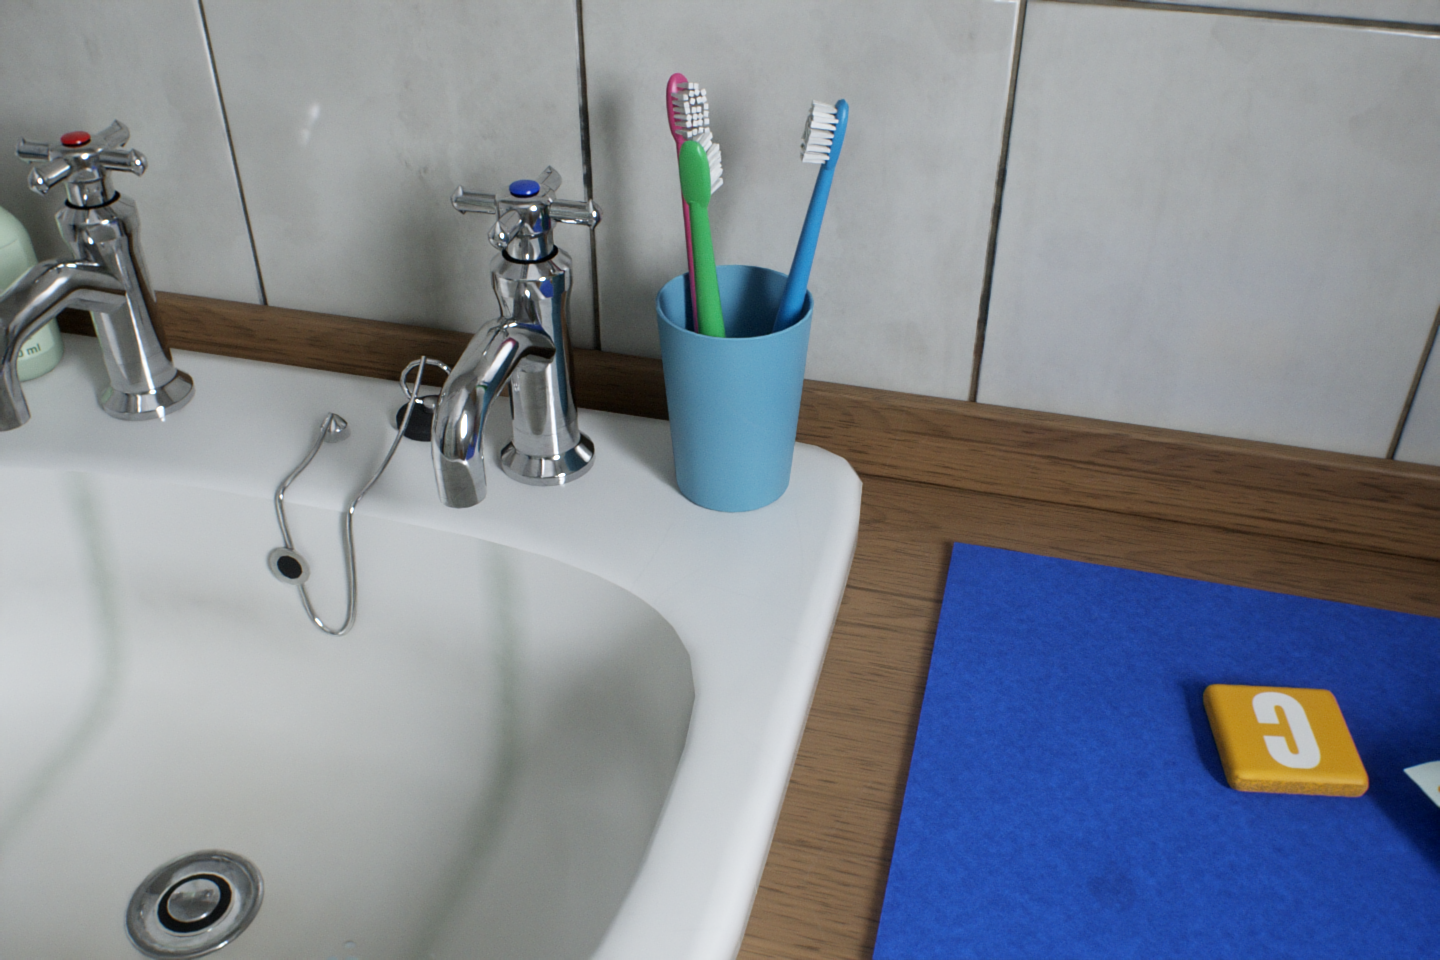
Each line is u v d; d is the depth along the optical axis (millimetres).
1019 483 700
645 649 610
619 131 657
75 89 723
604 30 630
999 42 587
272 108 699
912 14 590
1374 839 520
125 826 671
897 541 677
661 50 628
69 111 732
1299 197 593
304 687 713
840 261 667
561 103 657
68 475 680
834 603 603
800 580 606
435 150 689
